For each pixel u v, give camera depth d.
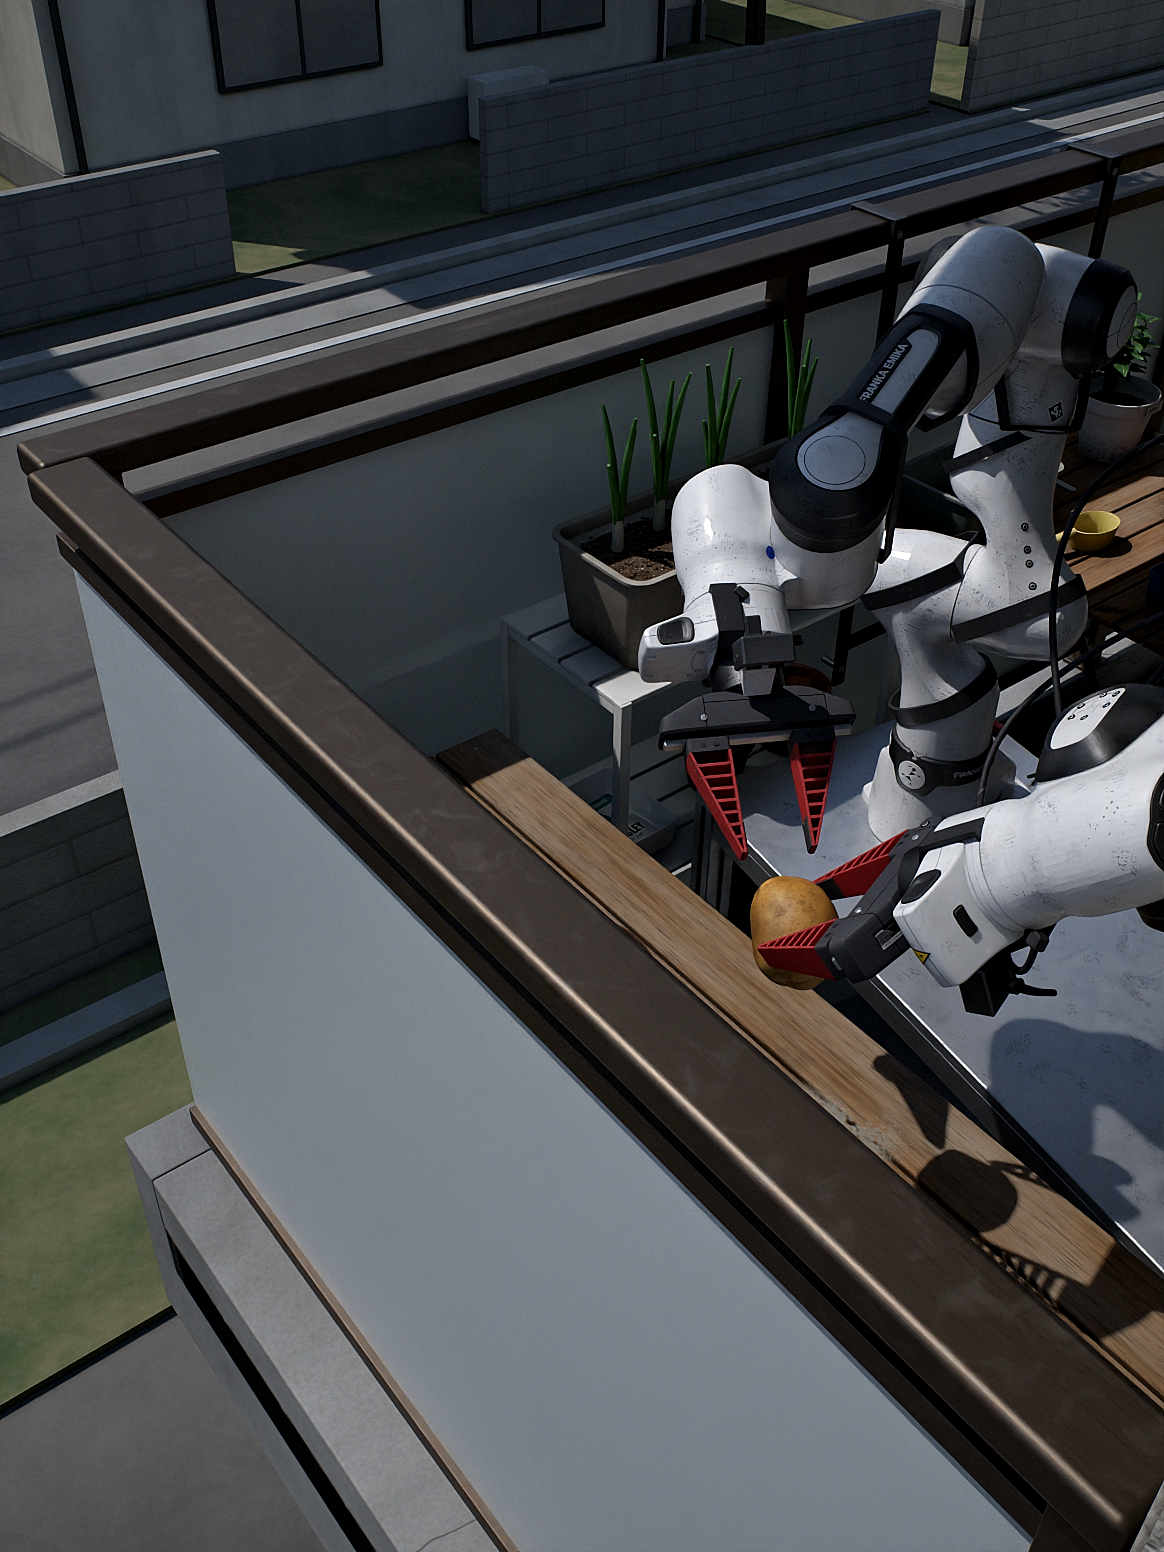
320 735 1.146
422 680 1.983
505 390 1.815
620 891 1.618
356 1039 1.410
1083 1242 1.283
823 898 1.186
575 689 2.177
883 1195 0.826
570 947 0.973
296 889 1.385
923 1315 0.770
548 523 1.982
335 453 1.711
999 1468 0.791
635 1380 1.174
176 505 1.619
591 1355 1.230
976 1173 1.338
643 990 0.944
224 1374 2.230
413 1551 1.710
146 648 1.474
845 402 1.253
